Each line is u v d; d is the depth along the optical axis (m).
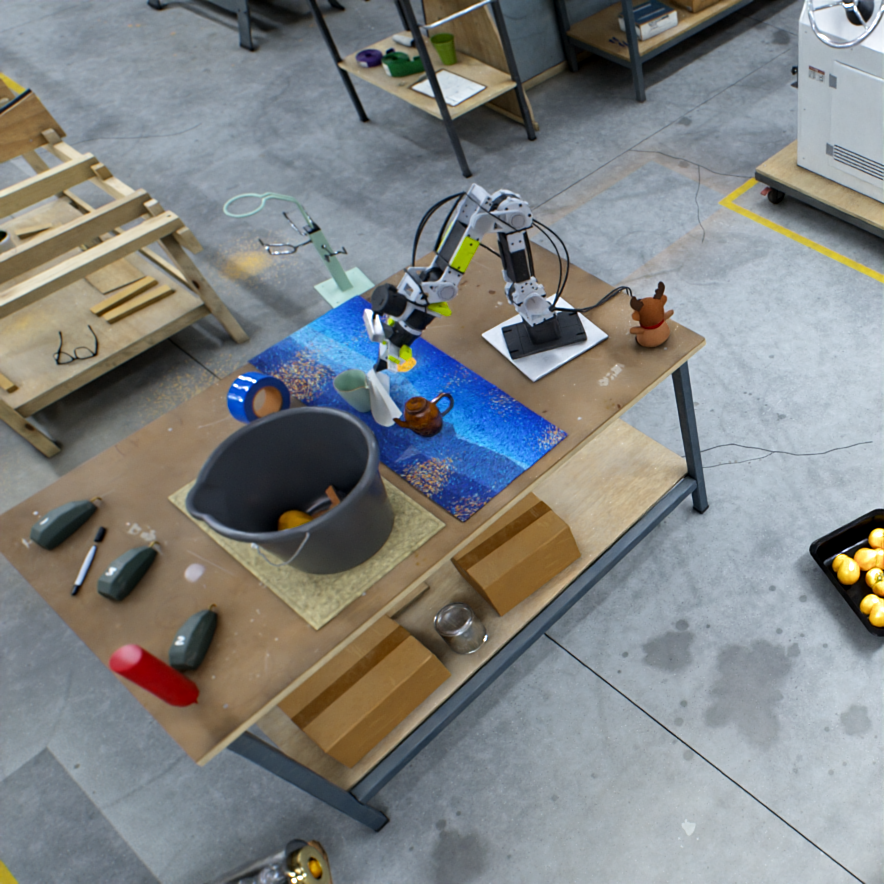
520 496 1.903
